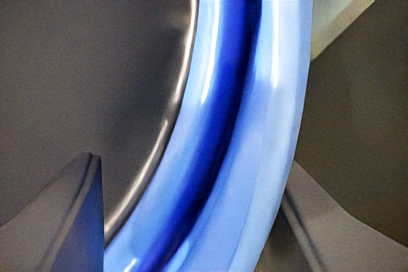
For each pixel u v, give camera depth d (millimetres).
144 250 137
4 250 103
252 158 120
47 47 137
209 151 130
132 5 133
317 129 152
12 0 135
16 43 137
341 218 110
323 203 115
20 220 111
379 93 148
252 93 120
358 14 144
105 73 138
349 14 149
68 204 116
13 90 141
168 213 134
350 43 145
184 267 133
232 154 130
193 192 134
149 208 137
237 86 127
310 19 103
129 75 137
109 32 135
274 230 123
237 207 123
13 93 141
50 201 117
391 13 142
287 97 99
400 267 97
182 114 131
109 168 145
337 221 109
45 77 139
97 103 140
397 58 145
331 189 156
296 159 155
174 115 139
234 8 121
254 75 124
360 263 98
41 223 110
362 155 153
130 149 143
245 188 121
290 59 97
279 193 106
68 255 109
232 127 130
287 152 102
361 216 157
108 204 148
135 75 137
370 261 98
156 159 142
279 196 107
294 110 101
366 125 150
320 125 152
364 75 147
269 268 128
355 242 103
